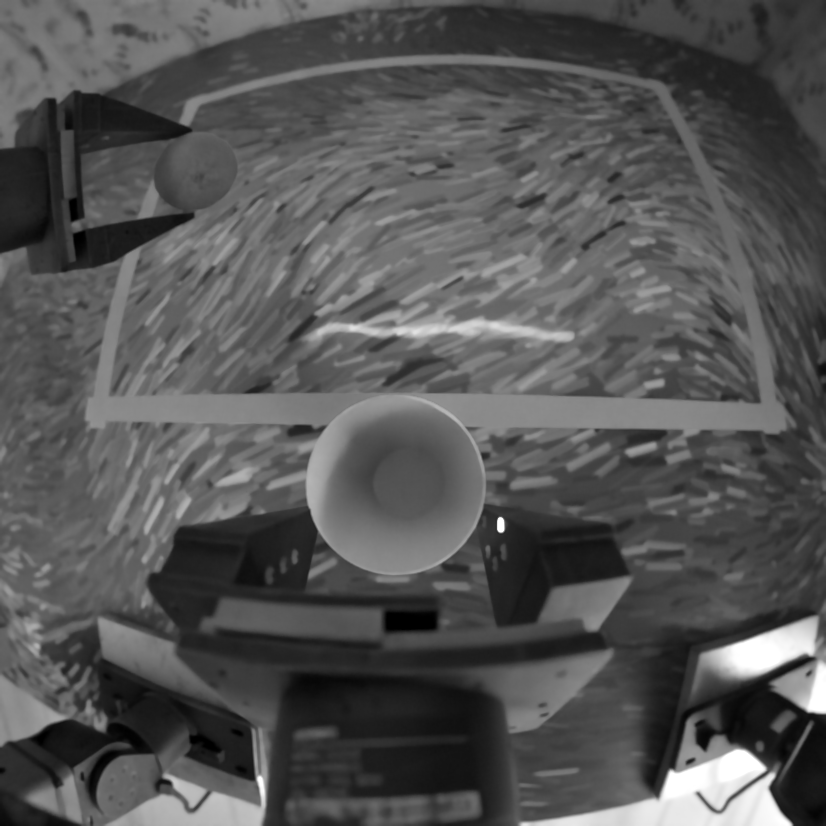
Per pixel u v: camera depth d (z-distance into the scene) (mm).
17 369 355
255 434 303
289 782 53
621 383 280
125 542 301
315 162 343
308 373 306
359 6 396
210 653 67
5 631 297
